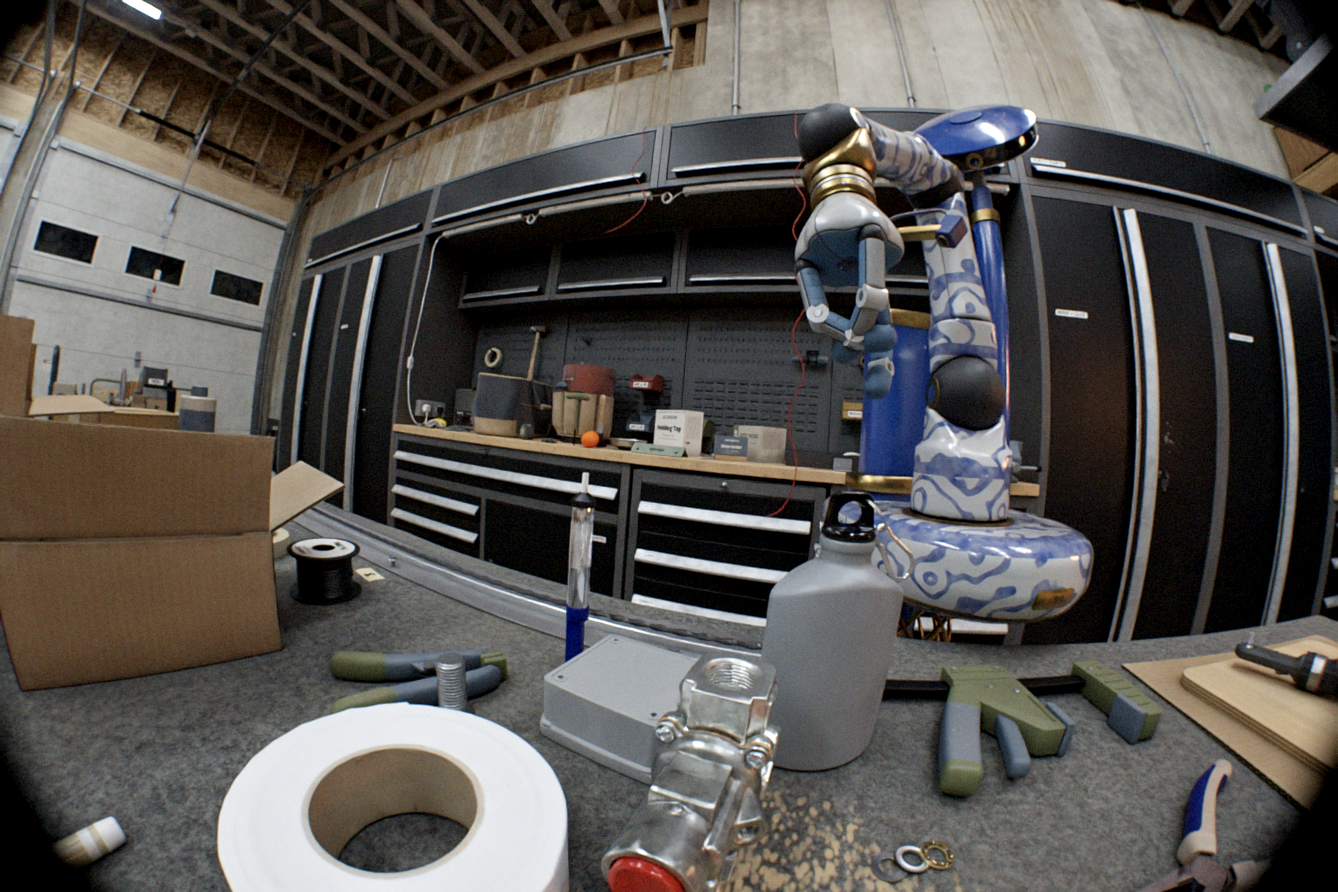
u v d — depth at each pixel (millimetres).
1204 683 177
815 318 312
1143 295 893
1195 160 785
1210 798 76
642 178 1543
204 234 2696
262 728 168
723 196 1544
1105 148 944
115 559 147
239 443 233
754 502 1312
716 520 1319
